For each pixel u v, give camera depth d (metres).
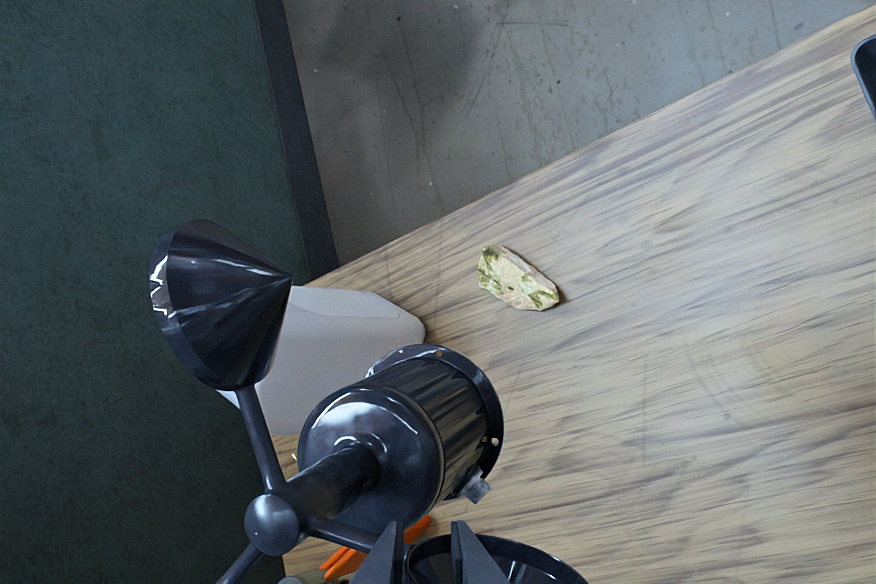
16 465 1.323
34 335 1.417
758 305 0.619
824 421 0.587
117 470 1.453
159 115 1.795
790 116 0.612
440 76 1.910
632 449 0.675
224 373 0.263
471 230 0.786
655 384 0.666
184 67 1.901
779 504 0.603
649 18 1.598
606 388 0.692
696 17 1.540
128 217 1.646
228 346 0.261
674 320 0.659
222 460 1.628
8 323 1.389
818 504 0.587
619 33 1.635
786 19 1.440
